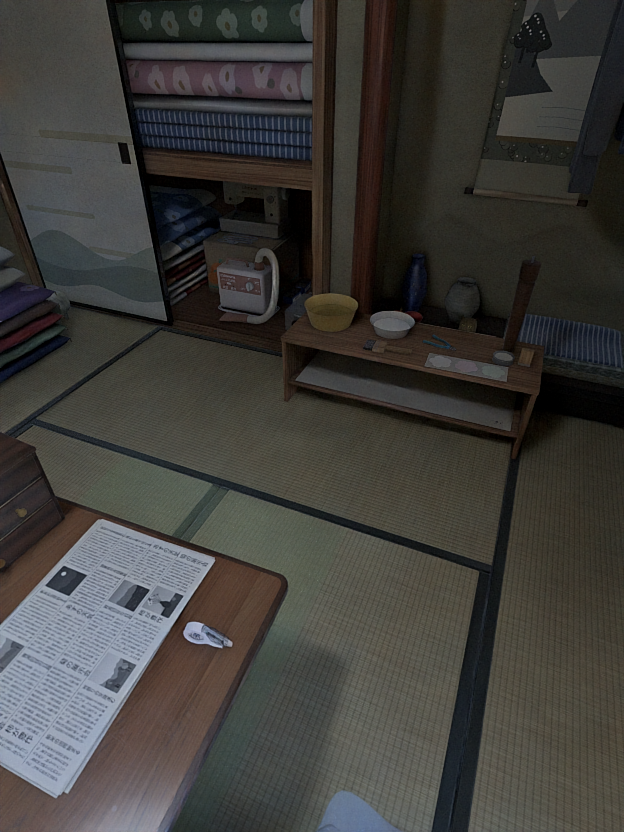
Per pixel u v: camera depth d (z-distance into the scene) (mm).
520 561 1471
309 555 1489
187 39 1971
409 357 1803
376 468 1788
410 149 2265
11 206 2610
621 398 1968
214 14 1842
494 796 1017
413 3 1969
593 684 1192
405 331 1895
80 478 1750
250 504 1651
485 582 1414
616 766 1058
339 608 1351
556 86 1925
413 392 1980
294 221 2951
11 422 2004
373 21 1558
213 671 816
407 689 1183
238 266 2663
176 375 2279
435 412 1875
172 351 2453
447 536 1544
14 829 654
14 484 937
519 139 2067
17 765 708
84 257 2625
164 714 764
